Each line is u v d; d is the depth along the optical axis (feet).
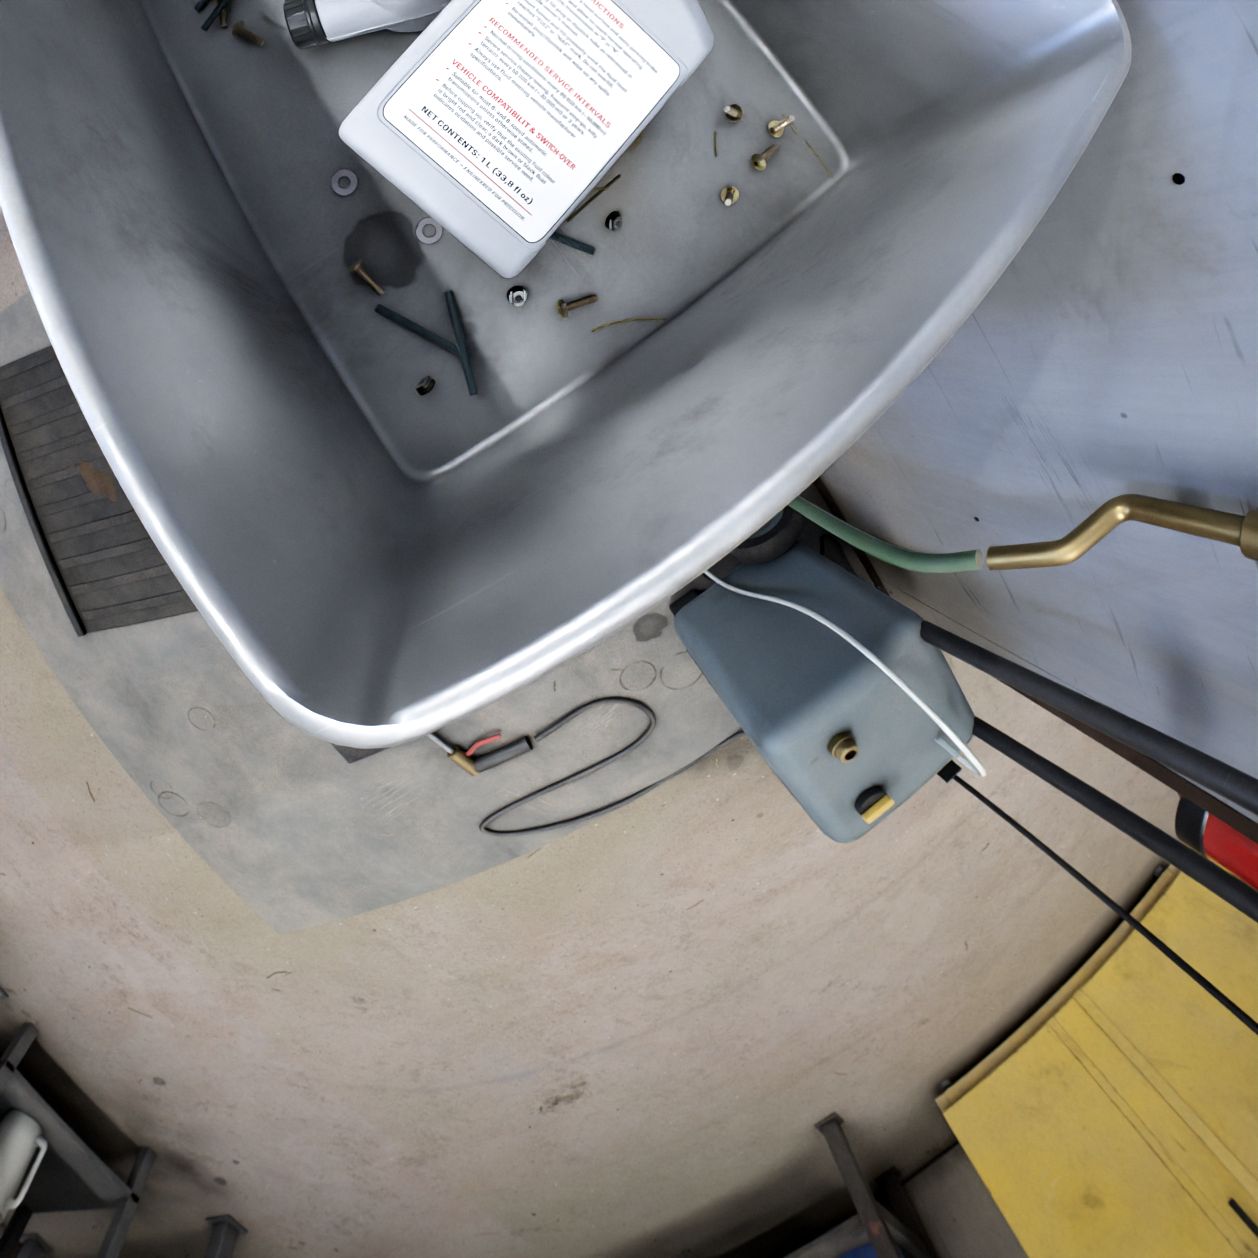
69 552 2.839
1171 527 0.636
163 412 0.504
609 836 2.356
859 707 1.386
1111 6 0.532
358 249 1.274
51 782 2.361
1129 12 0.573
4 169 0.481
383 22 1.289
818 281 0.771
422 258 1.270
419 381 1.188
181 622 2.776
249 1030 1.726
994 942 1.634
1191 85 0.512
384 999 1.893
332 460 0.842
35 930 1.886
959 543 1.707
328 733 0.359
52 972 1.756
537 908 2.180
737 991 1.801
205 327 0.726
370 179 1.313
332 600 0.540
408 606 0.582
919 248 0.593
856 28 1.071
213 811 2.388
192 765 2.490
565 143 1.058
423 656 0.449
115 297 0.549
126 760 2.466
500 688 0.371
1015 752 1.075
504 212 1.064
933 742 1.300
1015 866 1.867
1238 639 0.528
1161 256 0.659
